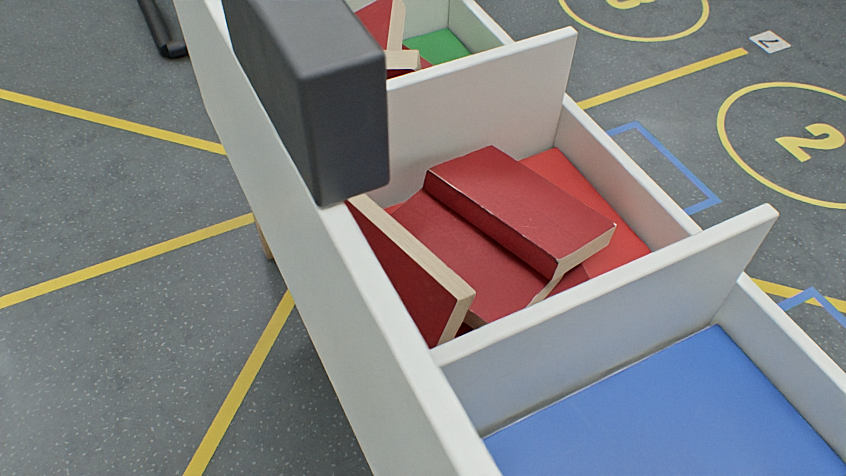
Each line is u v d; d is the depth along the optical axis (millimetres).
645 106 1445
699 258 561
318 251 458
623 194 773
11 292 1110
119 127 1371
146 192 1258
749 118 1426
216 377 1018
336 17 362
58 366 1025
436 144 766
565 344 559
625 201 774
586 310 528
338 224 400
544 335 525
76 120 1384
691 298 624
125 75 1481
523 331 501
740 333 674
